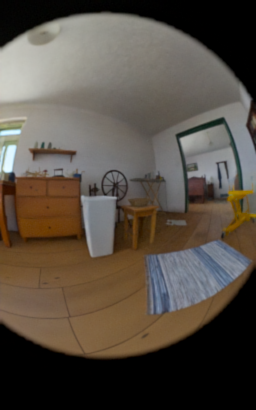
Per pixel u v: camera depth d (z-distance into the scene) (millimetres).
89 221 748
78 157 1620
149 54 363
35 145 1177
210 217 1057
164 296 227
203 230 779
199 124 1268
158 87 954
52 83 852
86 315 172
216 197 2553
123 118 2009
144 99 1331
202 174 3325
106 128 1944
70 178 1106
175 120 1726
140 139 2454
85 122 1720
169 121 1834
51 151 1315
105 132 1922
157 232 1164
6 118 918
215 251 329
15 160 1098
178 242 766
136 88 1095
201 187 2307
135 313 170
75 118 1623
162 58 354
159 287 308
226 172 1960
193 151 3249
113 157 1959
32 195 899
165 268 464
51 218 980
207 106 802
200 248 496
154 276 419
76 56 462
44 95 1050
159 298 224
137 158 2301
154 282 364
